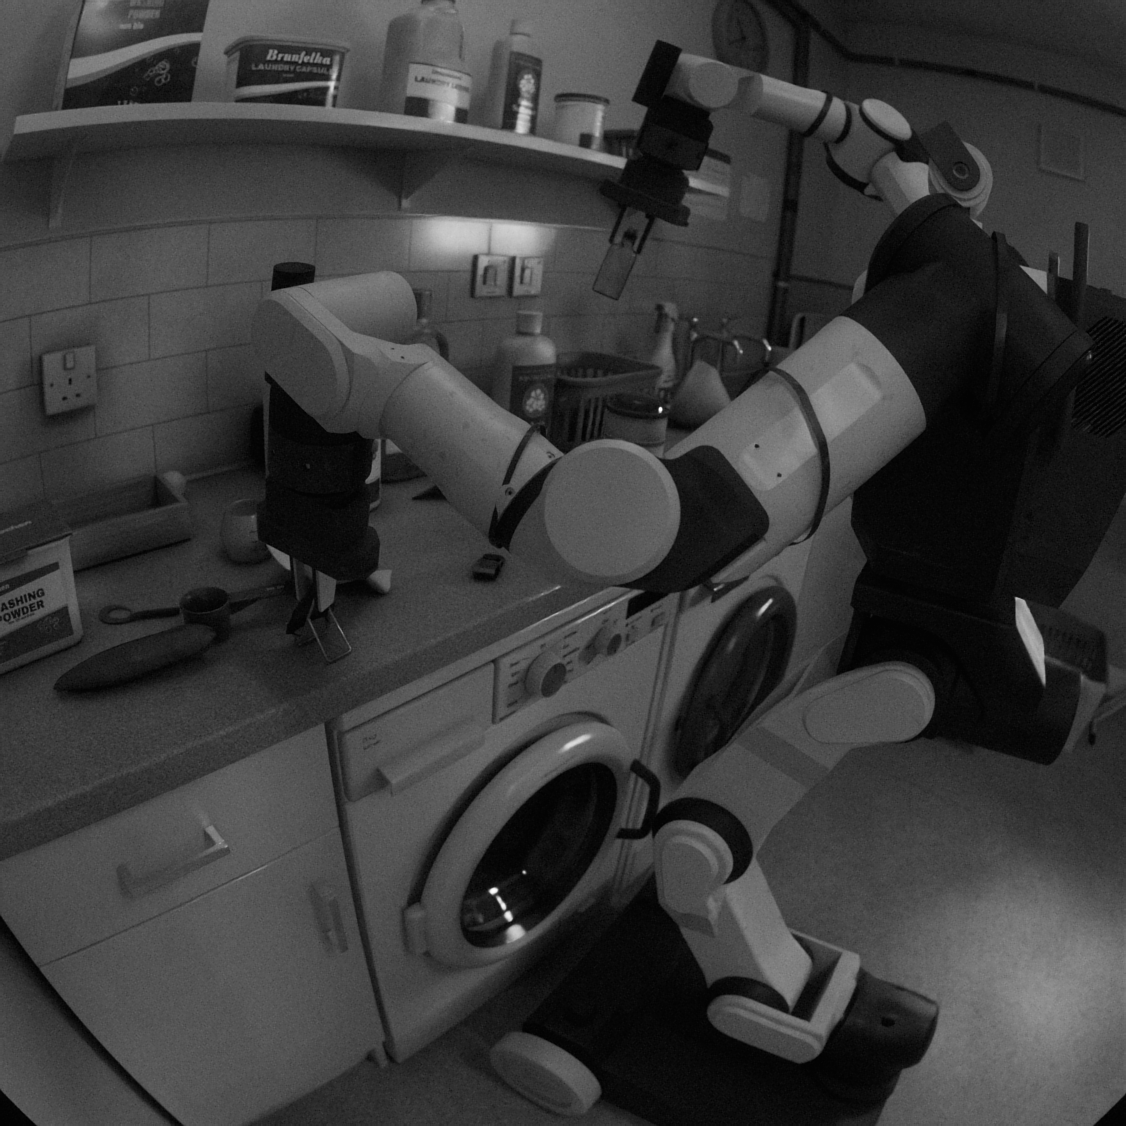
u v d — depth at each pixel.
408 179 1.155
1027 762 1.892
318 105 0.809
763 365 2.488
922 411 0.381
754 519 0.383
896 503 0.575
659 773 1.339
